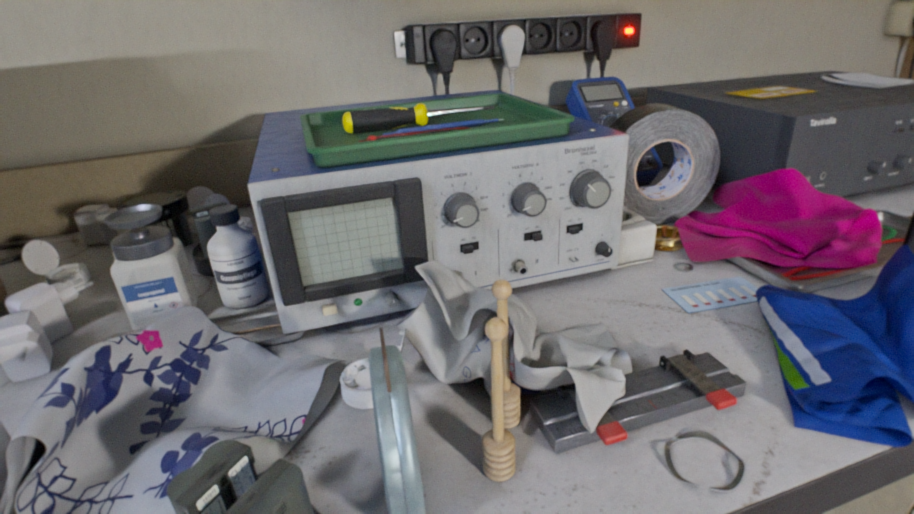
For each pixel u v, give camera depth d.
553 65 0.876
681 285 0.513
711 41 0.951
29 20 0.636
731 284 0.508
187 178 0.752
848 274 0.486
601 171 0.475
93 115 0.700
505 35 0.771
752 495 0.292
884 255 0.541
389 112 0.508
